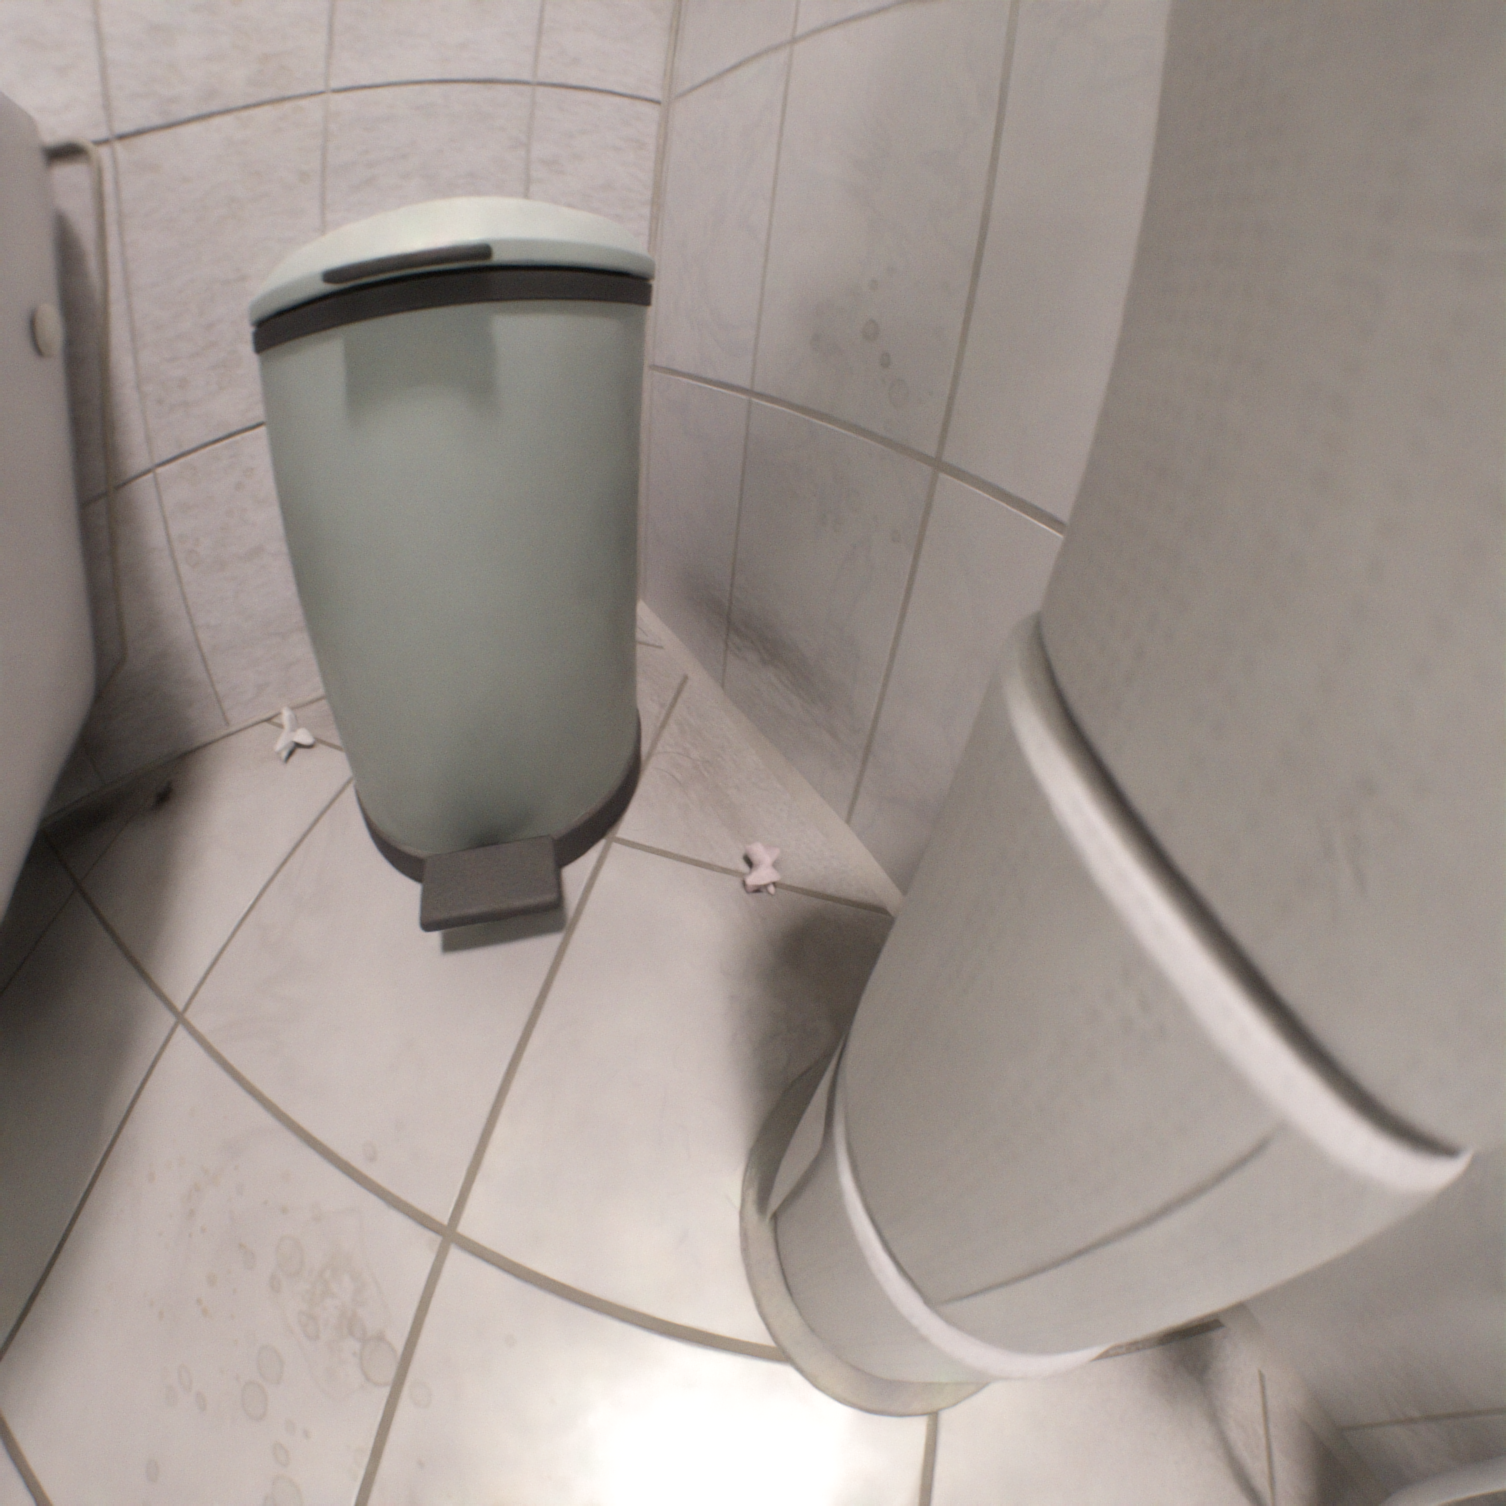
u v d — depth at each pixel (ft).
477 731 0.729
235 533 0.859
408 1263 0.476
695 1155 0.659
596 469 0.673
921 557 0.771
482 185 0.811
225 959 0.668
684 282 1.066
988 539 0.665
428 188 0.744
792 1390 0.458
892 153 0.554
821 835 1.116
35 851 0.592
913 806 0.920
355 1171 0.535
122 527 0.624
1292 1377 0.314
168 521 0.715
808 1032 0.810
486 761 0.762
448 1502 0.283
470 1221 0.538
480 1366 0.417
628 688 0.987
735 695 1.346
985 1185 0.214
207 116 0.326
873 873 1.041
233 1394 0.253
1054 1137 0.174
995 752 0.228
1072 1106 0.166
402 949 0.786
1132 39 0.231
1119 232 0.373
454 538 0.572
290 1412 0.278
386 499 0.512
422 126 0.644
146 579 0.724
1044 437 0.551
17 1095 0.290
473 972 0.789
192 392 0.628
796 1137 0.530
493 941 0.835
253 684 1.053
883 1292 0.303
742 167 0.796
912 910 0.321
